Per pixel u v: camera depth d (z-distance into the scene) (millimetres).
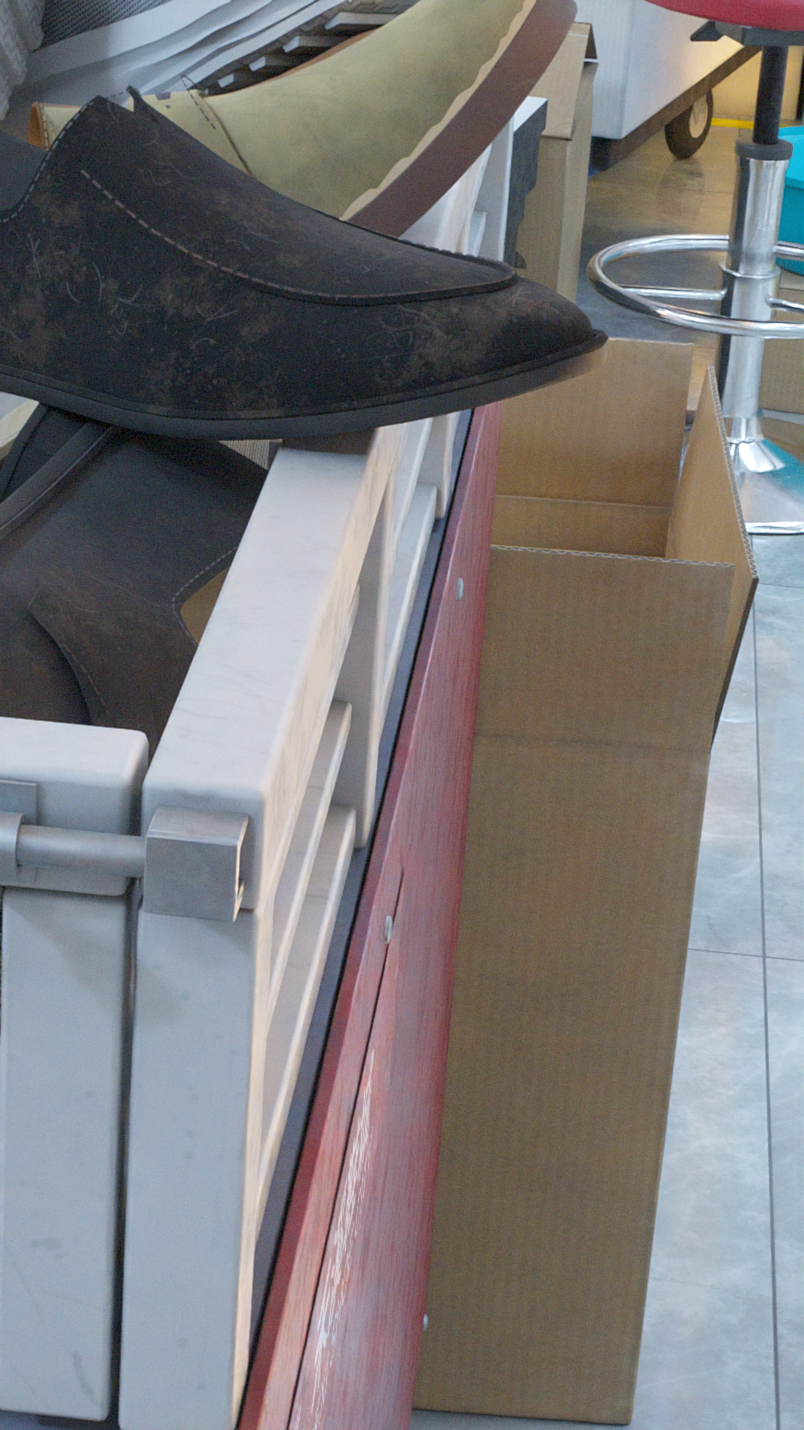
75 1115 634
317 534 732
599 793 1654
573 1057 1720
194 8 1146
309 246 795
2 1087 633
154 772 606
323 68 933
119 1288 662
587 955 1693
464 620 1314
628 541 2000
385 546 891
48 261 808
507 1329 1794
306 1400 795
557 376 771
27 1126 636
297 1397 761
